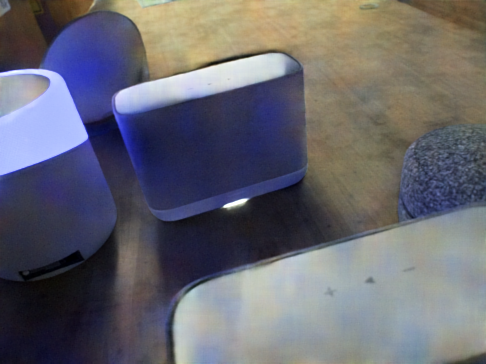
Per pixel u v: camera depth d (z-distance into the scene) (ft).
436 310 0.654
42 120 1.294
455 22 3.233
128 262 1.620
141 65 2.524
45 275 1.572
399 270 0.728
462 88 2.367
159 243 1.682
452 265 0.720
